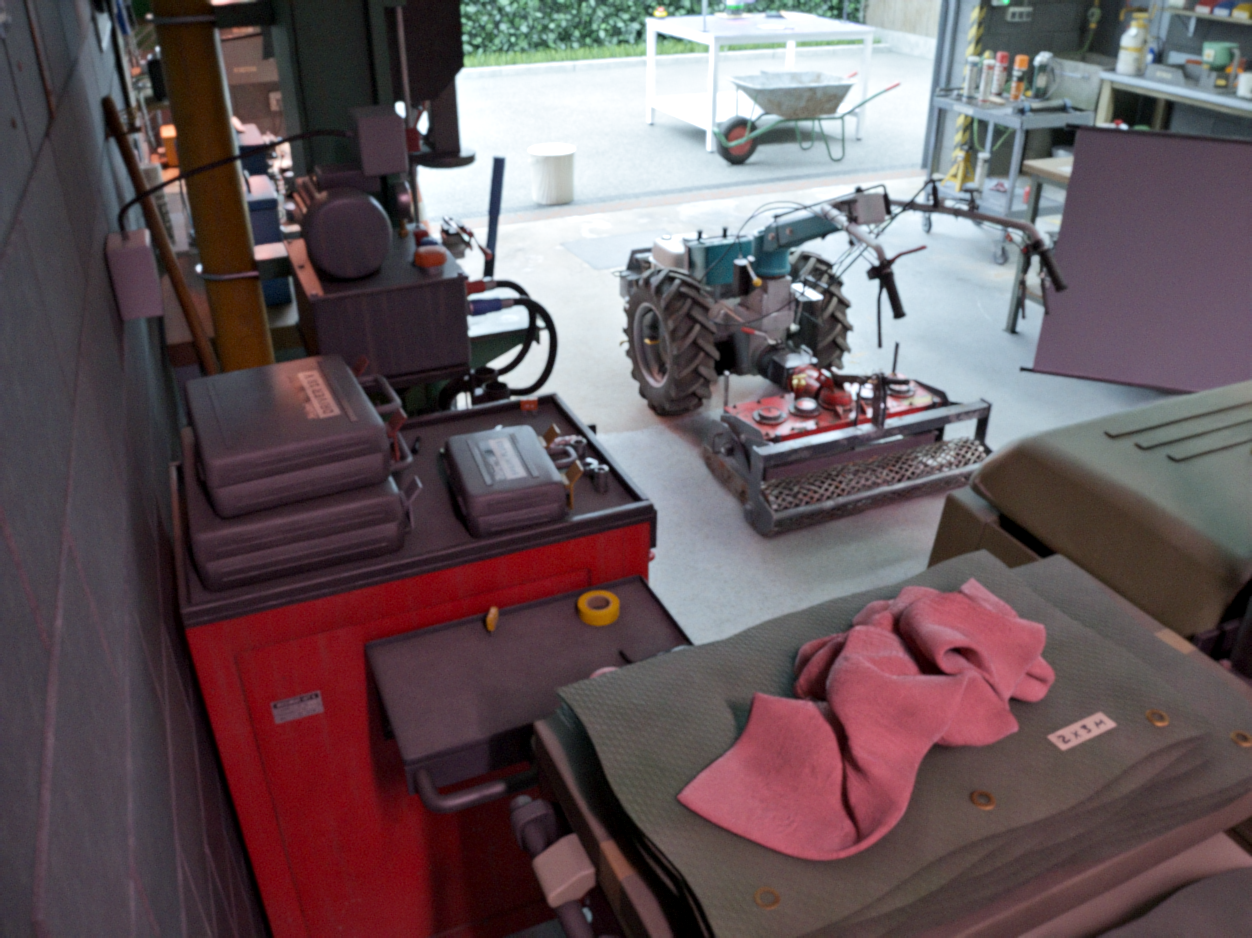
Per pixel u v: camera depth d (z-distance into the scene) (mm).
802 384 3559
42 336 881
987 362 4584
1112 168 2900
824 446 3282
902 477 3509
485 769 1355
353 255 1726
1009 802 870
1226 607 1384
